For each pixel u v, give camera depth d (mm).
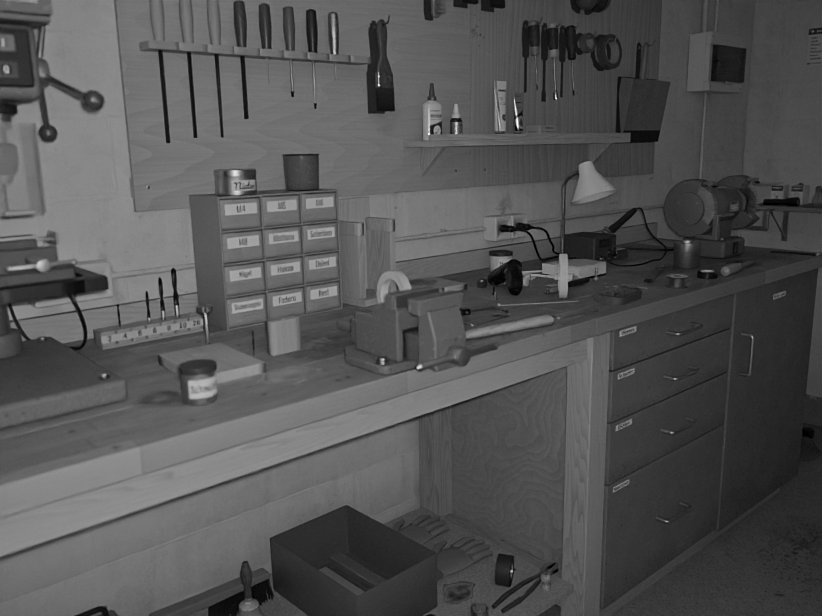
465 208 2240
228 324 1573
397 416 1334
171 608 1635
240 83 1672
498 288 1978
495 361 1421
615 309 1709
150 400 1149
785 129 3221
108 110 1518
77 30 1457
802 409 2587
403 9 1944
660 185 2945
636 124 2669
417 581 1695
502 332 1496
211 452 1044
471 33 2116
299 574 1732
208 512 1810
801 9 3101
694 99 3019
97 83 1496
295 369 1295
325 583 1655
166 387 1212
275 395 1163
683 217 2339
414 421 2231
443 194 2172
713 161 3199
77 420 1071
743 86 3275
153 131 1558
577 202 2102
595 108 2550
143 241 1605
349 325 1542
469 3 2050
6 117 1063
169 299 1630
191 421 1060
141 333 1489
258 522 1912
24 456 949
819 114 3113
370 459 2136
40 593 1570
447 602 1776
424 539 2028
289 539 1852
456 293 1243
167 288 1657
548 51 2346
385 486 2191
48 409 1072
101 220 1543
